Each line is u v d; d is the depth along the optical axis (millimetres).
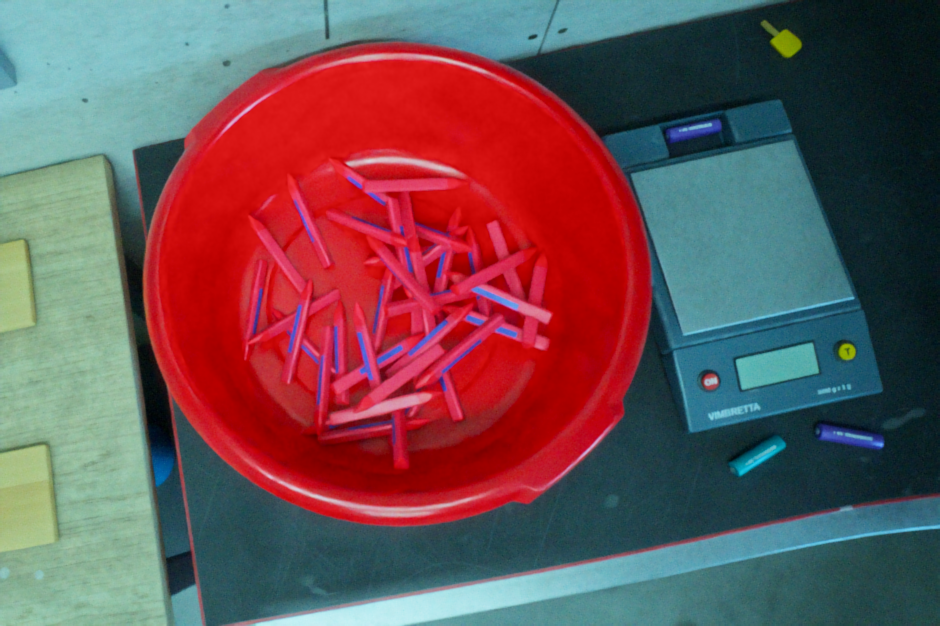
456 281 710
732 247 673
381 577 687
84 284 796
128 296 810
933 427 655
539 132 652
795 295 655
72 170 830
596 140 616
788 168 683
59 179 830
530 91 633
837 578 1429
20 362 784
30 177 835
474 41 759
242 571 705
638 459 682
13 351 788
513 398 705
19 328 791
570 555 670
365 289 750
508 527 683
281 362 746
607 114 765
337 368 719
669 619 1453
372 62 665
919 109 723
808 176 687
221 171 696
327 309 750
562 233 692
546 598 688
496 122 683
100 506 737
